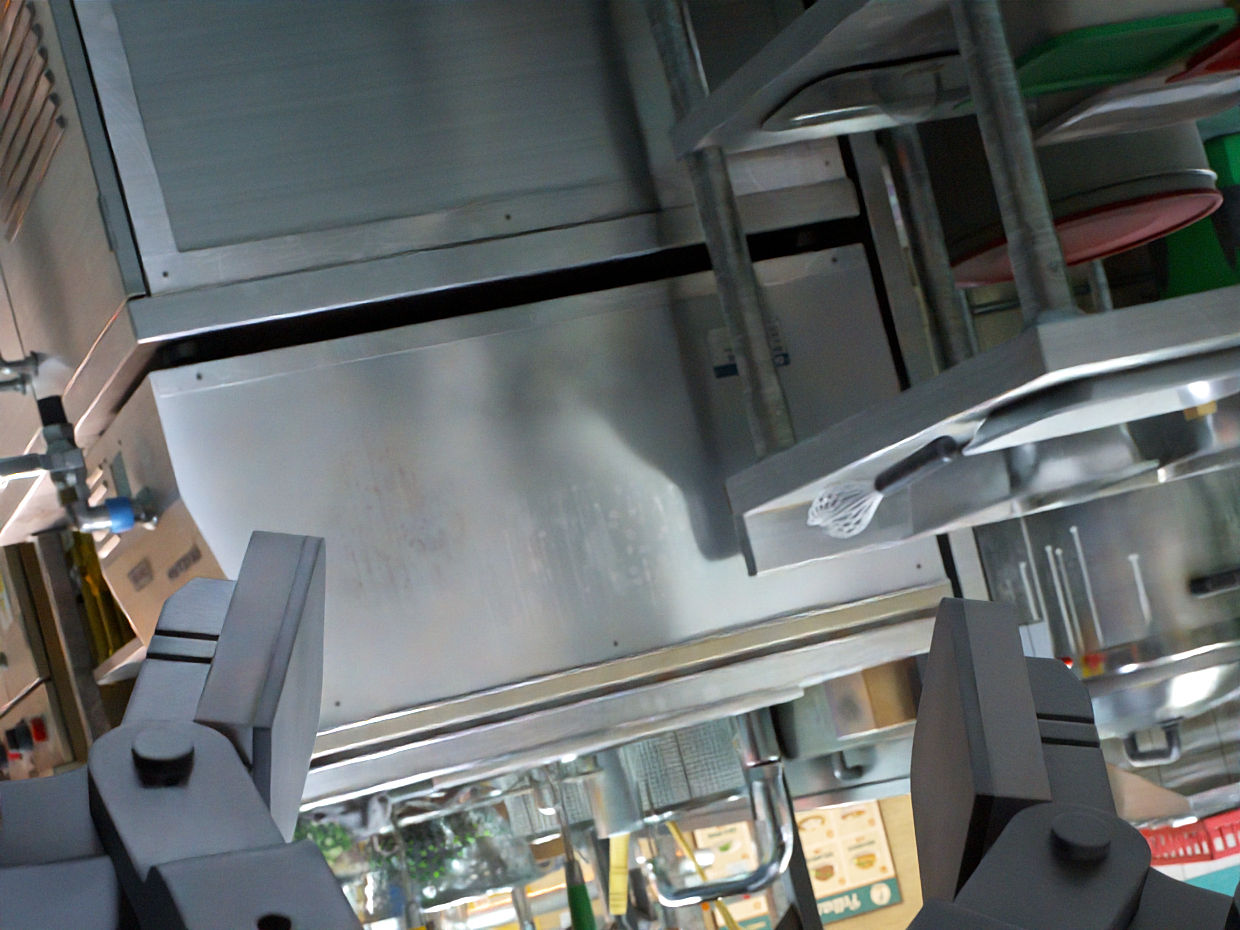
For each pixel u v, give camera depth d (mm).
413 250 2429
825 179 2593
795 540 2502
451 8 2457
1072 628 2843
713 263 2458
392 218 2425
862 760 2930
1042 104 2903
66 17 2323
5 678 3829
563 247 2483
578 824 3455
